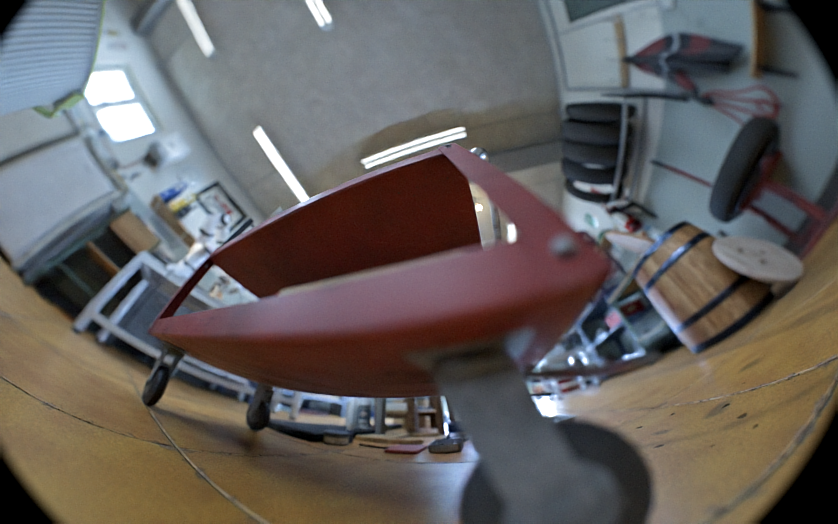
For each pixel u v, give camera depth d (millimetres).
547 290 72
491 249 102
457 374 96
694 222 618
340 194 343
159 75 849
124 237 580
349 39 1209
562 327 98
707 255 266
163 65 825
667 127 587
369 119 1833
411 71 1482
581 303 77
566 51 994
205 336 135
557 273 72
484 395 81
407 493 112
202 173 1650
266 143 1862
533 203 114
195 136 1527
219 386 1160
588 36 683
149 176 1021
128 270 472
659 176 825
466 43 1246
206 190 1696
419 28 1154
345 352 108
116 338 539
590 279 63
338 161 2152
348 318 99
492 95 1622
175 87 1107
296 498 75
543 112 1683
